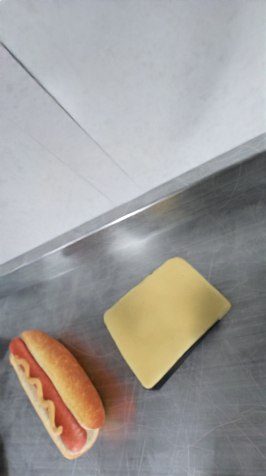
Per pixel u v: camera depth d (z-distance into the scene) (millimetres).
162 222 266
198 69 148
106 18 120
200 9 123
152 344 214
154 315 229
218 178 214
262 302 207
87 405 219
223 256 238
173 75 149
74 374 245
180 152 206
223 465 181
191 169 224
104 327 280
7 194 219
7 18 115
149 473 204
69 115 160
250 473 172
